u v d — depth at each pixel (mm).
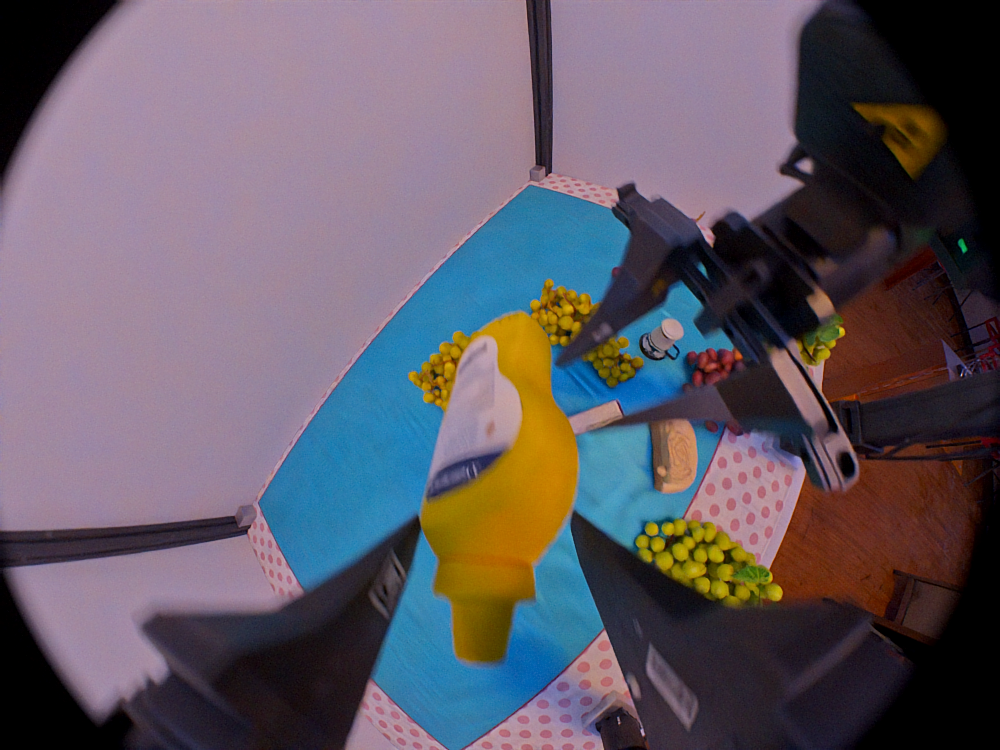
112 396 130
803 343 243
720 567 179
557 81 356
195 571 228
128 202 86
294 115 167
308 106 170
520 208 554
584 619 244
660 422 78
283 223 240
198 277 183
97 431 117
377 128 251
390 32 160
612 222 482
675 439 265
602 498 304
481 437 95
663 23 160
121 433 147
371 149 267
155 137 77
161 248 134
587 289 429
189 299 184
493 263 497
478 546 66
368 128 242
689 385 312
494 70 295
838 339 817
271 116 150
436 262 530
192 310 193
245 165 163
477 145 399
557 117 439
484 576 61
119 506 149
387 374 448
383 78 203
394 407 420
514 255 494
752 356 65
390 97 230
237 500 366
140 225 106
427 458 375
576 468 84
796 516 636
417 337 465
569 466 81
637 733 125
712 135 269
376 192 320
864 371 517
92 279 83
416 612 286
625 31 202
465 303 471
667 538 247
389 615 55
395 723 203
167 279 153
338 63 155
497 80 315
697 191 381
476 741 180
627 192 100
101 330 105
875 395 435
